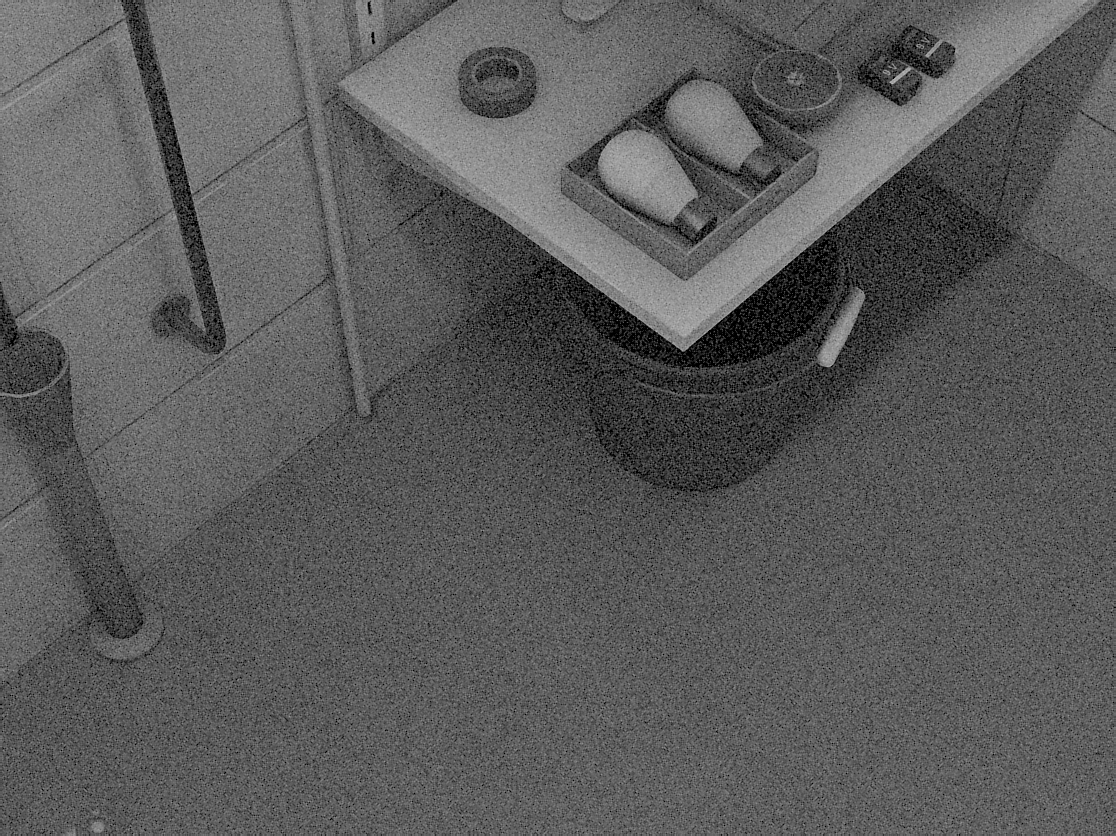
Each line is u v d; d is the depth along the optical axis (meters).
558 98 1.598
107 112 1.464
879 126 1.573
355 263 1.818
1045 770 1.723
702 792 1.716
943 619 1.813
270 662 1.800
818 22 1.632
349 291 1.787
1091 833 1.687
